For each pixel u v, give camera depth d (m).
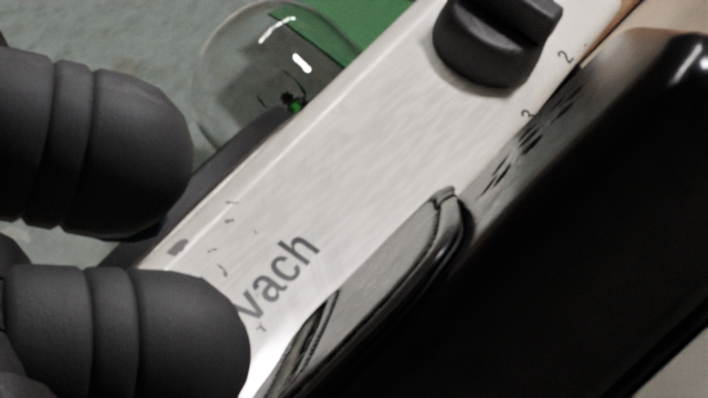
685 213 0.134
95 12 0.786
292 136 0.310
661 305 0.136
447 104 0.332
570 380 0.139
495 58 0.331
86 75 0.141
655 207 0.134
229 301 0.138
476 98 0.337
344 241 0.294
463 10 0.334
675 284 0.136
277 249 0.287
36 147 0.136
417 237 0.167
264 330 0.273
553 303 0.137
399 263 0.161
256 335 0.271
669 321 0.136
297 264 0.285
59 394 0.124
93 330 0.127
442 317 0.139
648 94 0.134
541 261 0.136
